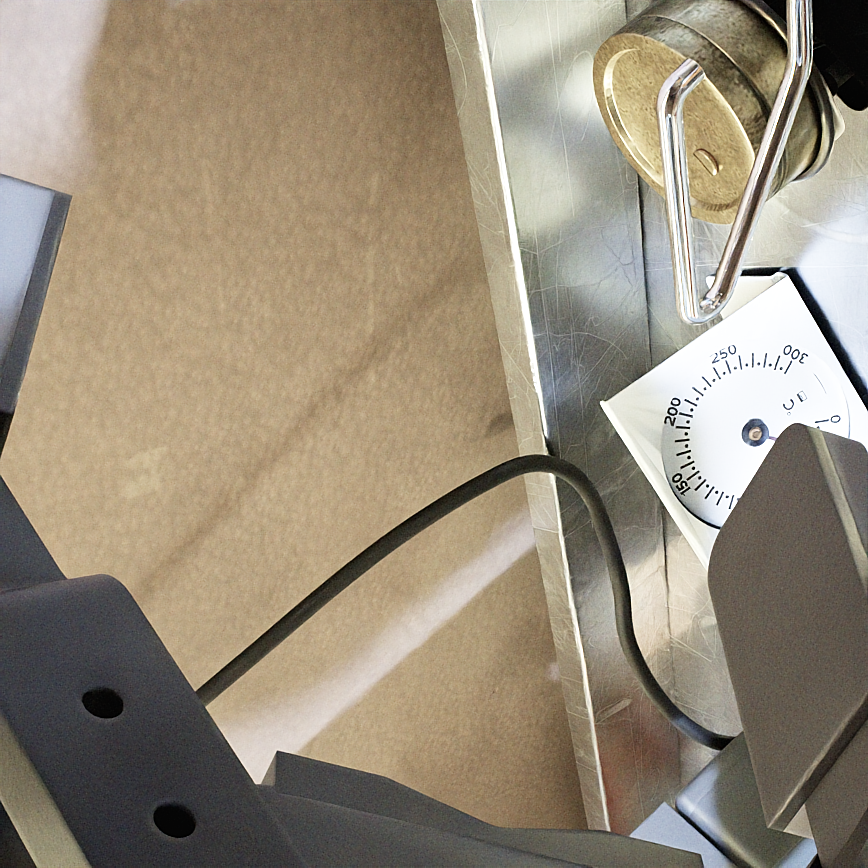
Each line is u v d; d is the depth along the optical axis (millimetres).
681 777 880
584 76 478
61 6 393
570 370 566
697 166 397
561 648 718
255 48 442
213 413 515
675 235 288
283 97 459
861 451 175
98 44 406
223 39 433
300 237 496
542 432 580
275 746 656
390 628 665
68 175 423
